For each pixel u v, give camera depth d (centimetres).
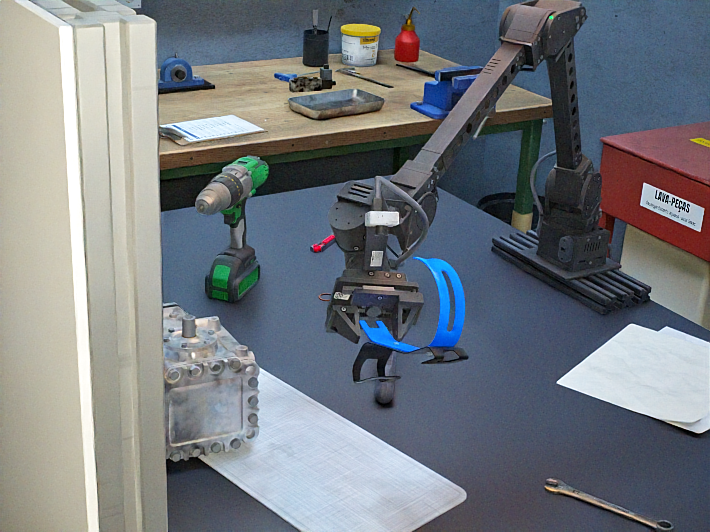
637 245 291.7
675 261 281.1
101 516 59.4
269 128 276.6
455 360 125.7
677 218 268.6
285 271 204.5
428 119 291.4
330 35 357.4
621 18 339.9
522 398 166.1
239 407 144.7
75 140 50.8
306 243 217.4
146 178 53.5
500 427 158.2
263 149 267.4
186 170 263.0
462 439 154.8
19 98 56.0
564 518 139.1
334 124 282.7
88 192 52.1
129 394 58.6
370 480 144.1
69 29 48.8
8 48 56.1
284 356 174.4
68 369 57.0
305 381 167.5
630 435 158.0
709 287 274.8
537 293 201.2
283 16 346.0
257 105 295.5
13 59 55.7
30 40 52.6
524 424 159.3
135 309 55.9
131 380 58.3
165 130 265.3
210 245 214.0
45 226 56.0
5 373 69.8
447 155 154.0
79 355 55.1
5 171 61.0
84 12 51.7
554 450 153.4
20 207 59.6
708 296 276.0
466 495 142.6
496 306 195.3
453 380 170.1
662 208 272.3
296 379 167.9
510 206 380.5
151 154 53.1
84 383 55.8
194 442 142.9
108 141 51.8
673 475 149.2
